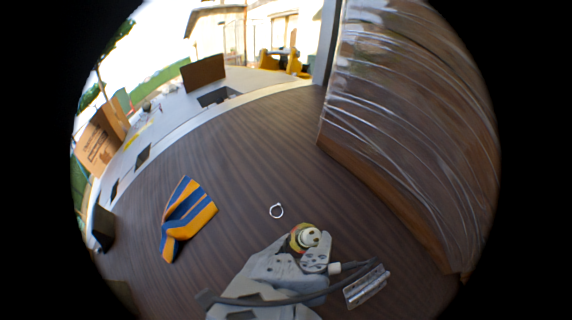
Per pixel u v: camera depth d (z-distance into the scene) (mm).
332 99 175
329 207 192
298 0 883
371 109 131
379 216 179
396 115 105
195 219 158
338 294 101
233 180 211
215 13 1147
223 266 123
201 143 262
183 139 270
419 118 78
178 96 521
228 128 296
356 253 143
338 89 156
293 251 150
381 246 143
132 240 76
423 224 113
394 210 174
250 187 206
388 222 170
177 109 394
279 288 52
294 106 375
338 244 155
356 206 193
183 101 446
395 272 101
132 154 223
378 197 200
